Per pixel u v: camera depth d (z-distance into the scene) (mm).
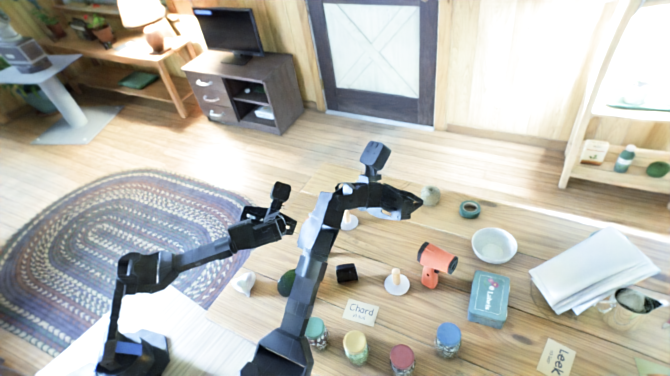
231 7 2693
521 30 2123
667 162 2120
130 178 2943
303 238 698
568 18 1985
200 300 2066
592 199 2163
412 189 1391
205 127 3323
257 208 1025
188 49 3358
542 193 2248
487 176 2410
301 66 3033
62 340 2021
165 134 3335
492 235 1175
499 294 1005
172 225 2509
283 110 3012
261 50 2805
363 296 1115
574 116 2298
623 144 2275
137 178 2930
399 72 2674
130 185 2881
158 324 1213
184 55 3619
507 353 947
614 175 2107
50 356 1976
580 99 2218
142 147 3243
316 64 2931
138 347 1068
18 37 3129
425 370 948
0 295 2309
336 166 1547
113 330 973
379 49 2621
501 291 1010
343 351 1011
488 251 1154
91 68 4244
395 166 2603
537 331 974
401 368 883
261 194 2604
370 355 993
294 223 1057
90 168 3135
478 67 2375
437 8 2258
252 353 1100
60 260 2434
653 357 908
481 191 2328
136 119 3601
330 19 2655
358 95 2958
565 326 973
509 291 1061
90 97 4096
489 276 1046
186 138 3242
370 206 728
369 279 1151
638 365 896
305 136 3012
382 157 702
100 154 3264
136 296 1302
